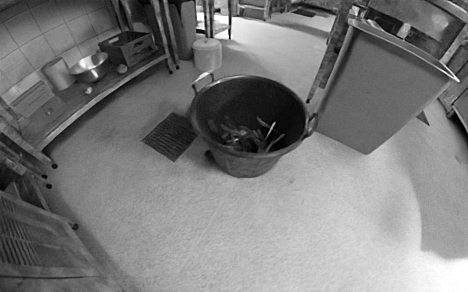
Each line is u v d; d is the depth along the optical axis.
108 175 0.789
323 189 0.794
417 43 2.175
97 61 1.016
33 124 0.727
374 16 0.995
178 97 1.179
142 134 0.965
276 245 0.641
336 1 3.655
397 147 0.988
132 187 0.761
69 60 1.000
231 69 1.440
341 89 0.732
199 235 0.656
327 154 0.924
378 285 0.520
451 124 1.269
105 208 0.688
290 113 0.741
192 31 1.350
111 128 0.984
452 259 0.522
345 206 0.741
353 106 0.758
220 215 0.709
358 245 0.630
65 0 0.739
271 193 0.777
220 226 0.681
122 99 1.163
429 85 0.466
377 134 0.783
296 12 3.431
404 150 0.976
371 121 0.754
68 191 0.715
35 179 0.610
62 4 0.737
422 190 0.786
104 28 1.123
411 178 0.838
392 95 0.600
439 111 1.393
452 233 0.607
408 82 0.518
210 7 1.361
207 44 1.273
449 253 0.544
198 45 1.260
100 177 0.779
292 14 3.254
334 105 0.818
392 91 0.588
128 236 0.628
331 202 0.754
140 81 1.310
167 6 0.980
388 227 0.669
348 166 0.879
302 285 0.549
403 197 0.763
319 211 0.728
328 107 0.848
